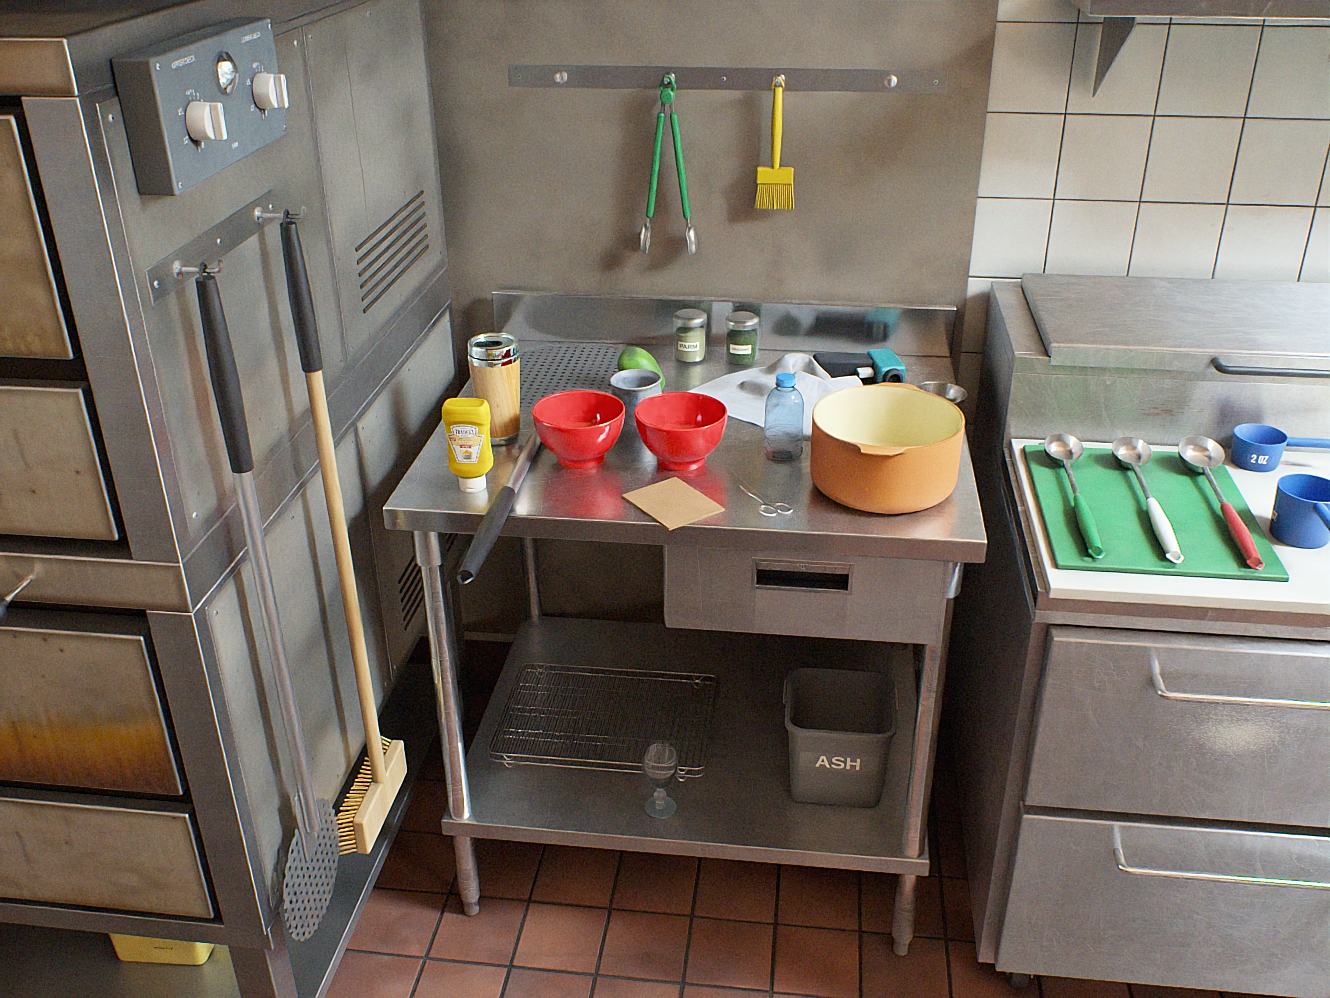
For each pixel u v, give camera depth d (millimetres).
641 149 2346
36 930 2141
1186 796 1815
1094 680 1741
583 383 2326
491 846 2535
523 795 2303
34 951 2101
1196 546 1760
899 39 2197
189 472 1450
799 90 2259
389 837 2341
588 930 2340
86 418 1364
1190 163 2237
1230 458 2024
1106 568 1717
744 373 2358
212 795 1616
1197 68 2161
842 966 2261
